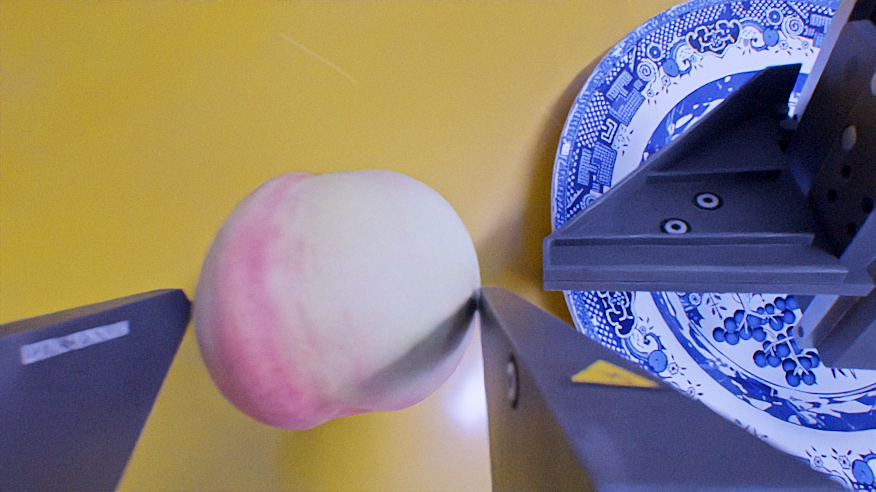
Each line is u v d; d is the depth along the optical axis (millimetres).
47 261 202
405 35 242
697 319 213
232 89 227
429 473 196
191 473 189
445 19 246
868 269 125
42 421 84
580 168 209
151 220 210
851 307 137
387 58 238
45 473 85
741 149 149
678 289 128
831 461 193
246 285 107
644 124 222
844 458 194
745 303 217
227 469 190
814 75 146
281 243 110
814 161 134
